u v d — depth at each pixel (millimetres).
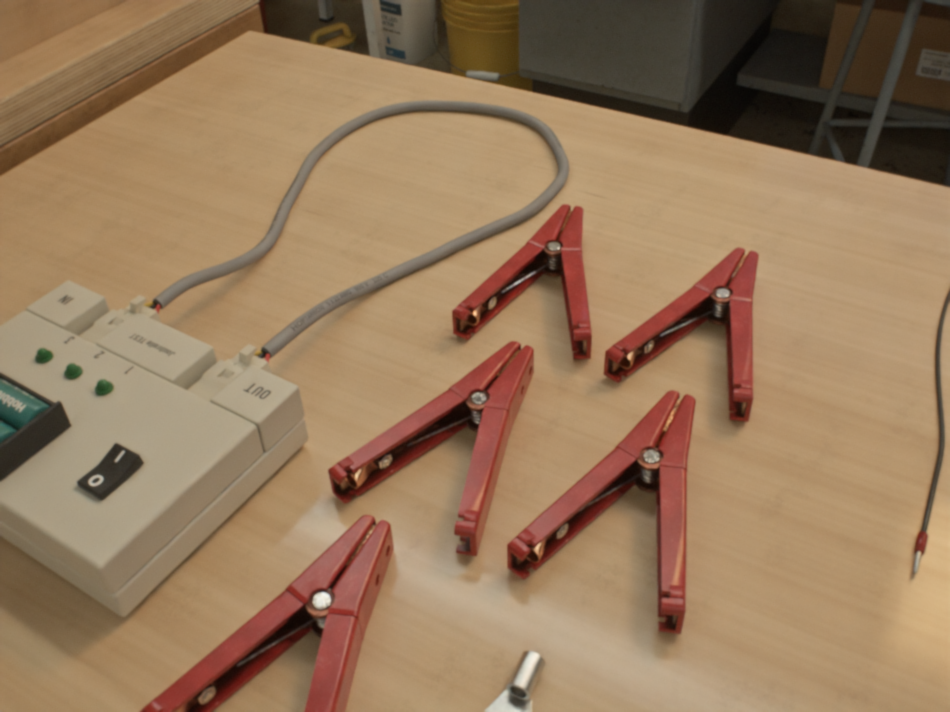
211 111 676
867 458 413
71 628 363
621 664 344
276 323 496
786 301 495
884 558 374
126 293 520
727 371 454
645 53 1968
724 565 374
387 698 337
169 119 669
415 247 542
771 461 414
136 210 582
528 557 371
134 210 582
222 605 369
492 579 373
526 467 416
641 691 336
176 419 394
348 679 333
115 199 593
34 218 580
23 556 389
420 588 371
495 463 397
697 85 2021
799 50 2373
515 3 2680
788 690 334
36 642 359
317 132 647
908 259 518
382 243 546
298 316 500
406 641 354
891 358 460
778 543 381
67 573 367
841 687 334
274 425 401
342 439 432
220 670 328
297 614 361
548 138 619
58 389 410
